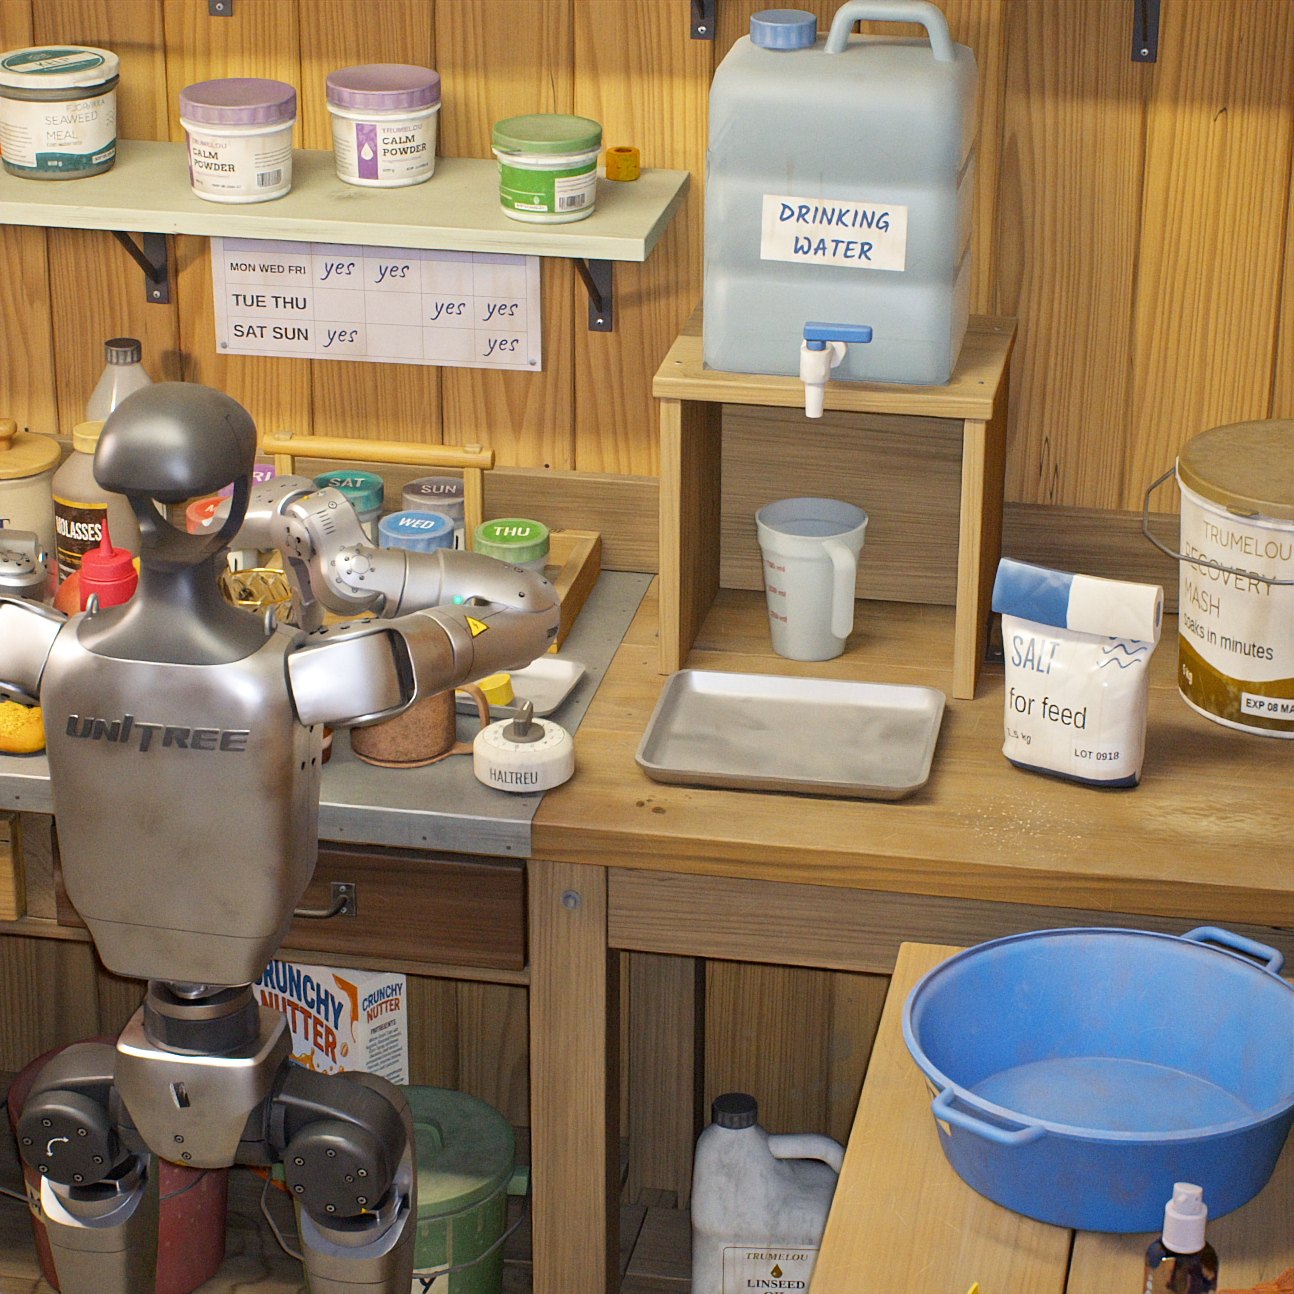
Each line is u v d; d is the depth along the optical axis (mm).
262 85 3303
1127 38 3268
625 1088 3822
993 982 2732
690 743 3174
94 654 2702
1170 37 3259
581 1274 3241
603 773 3120
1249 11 3235
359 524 2831
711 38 3336
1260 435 3255
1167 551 3140
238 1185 3701
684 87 3367
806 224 3128
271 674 2691
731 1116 3356
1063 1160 2506
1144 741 3105
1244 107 3272
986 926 3027
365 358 3535
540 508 3543
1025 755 3099
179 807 2726
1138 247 3352
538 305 3477
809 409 3124
